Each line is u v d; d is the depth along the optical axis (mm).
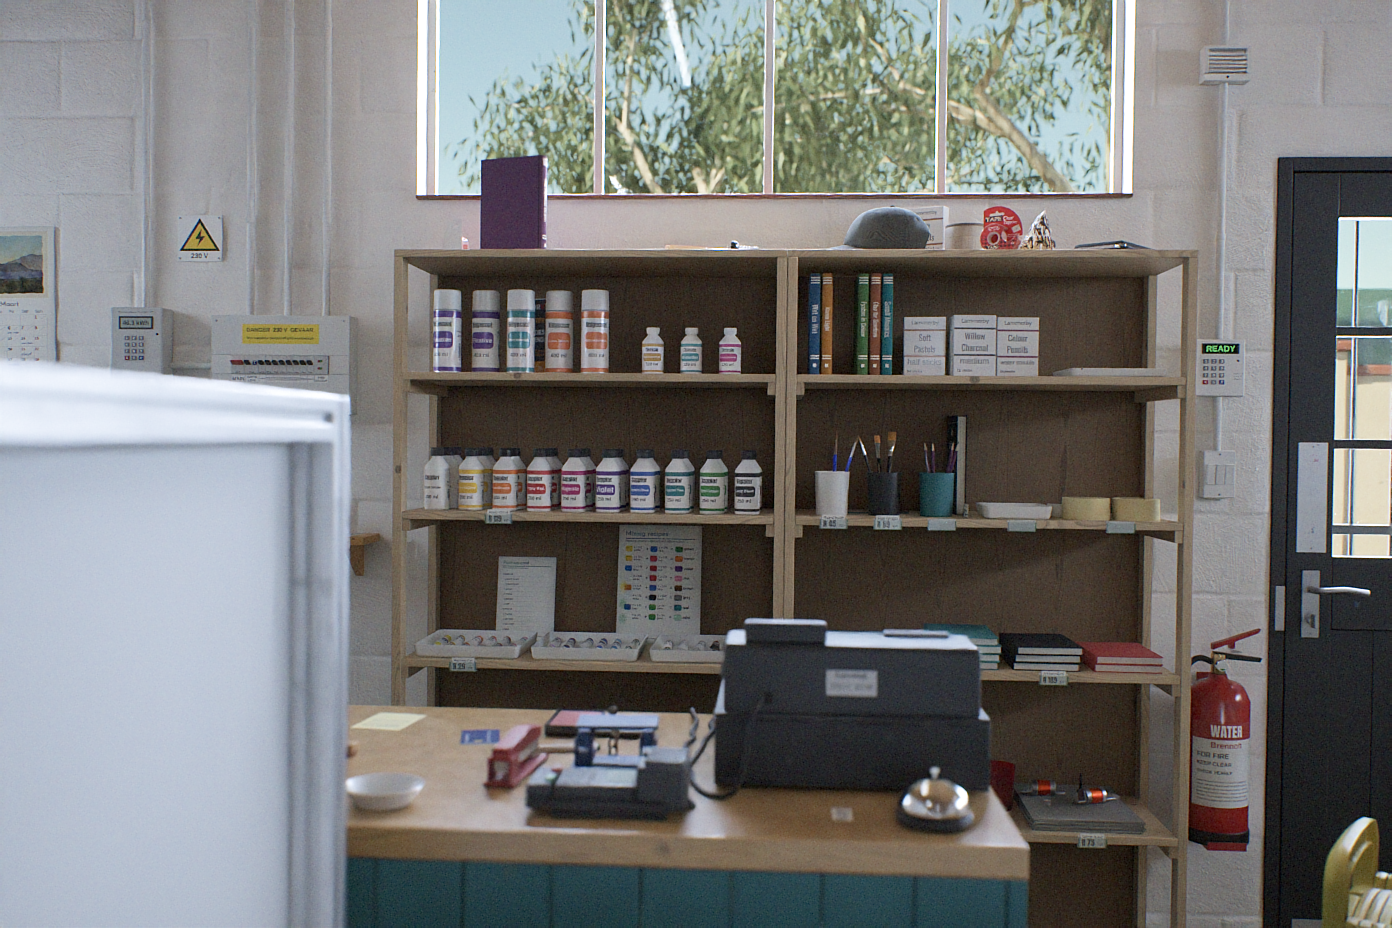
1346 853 1839
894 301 3212
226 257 3346
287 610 1146
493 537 3294
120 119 3359
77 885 794
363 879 1404
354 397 3300
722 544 3254
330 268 3319
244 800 1054
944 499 2940
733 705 1567
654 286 3253
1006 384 2880
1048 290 3186
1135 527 2843
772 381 2892
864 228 2973
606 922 1386
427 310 3313
